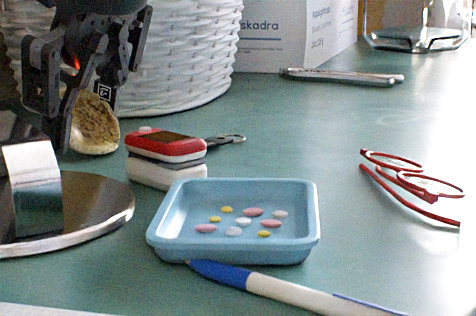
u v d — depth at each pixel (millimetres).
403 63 1102
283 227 438
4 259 407
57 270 392
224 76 874
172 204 449
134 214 475
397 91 882
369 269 388
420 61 1120
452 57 1157
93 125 632
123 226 455
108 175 561
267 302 353
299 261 392
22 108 813
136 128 712
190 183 491
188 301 355
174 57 743
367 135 672
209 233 430
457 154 605
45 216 420
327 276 380
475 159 590
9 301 358
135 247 422
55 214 423
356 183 533
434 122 720
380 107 792
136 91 741
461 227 445
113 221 444
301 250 387
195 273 386
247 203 481
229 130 698
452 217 462
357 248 416
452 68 1049
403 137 663
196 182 491
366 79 917
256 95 869
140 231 446
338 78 938
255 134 682
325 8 1097
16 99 865
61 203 423
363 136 669
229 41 848
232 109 793
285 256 388
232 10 837
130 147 534
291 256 388
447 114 754
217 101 837
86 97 630
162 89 756
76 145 603
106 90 637
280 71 987
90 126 630
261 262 391
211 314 342
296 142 651
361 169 567
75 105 627
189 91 786
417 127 700
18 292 367
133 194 490
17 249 407
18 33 744
